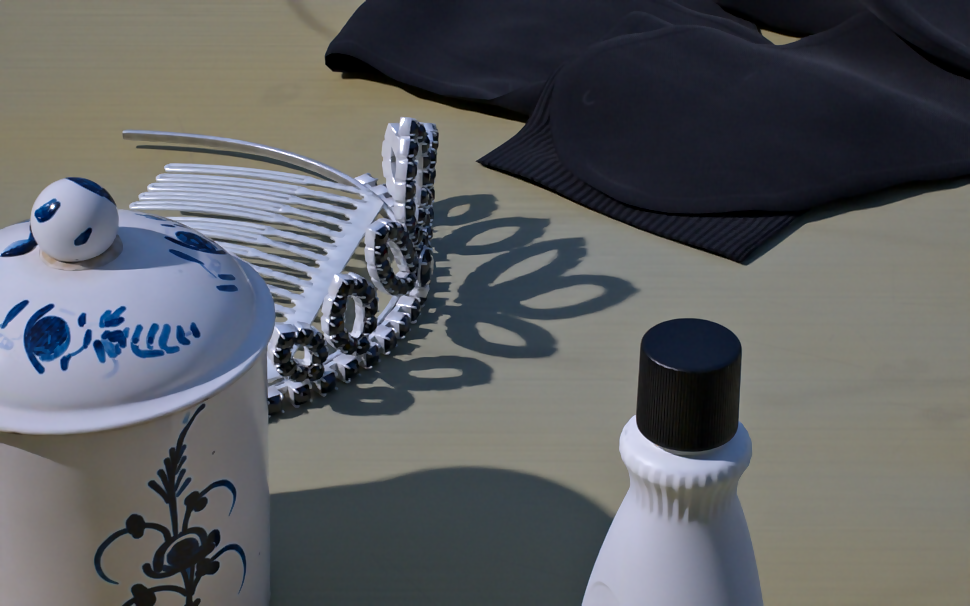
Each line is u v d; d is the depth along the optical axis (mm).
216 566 394
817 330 505
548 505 450
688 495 323
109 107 599
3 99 603
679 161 553
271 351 466
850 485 455
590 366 493
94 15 649
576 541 440
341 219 548
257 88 609
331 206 537
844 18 629
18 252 382
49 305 371
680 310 512
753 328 506
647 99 570
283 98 604
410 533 442
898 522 445
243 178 548
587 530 443
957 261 531
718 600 331
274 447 467
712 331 323
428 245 511
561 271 527
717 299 516
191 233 396
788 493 453
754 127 563
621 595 335
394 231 478
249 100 603
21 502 374
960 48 601
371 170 569
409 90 608
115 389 366
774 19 633
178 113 596
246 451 390
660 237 540
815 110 568
